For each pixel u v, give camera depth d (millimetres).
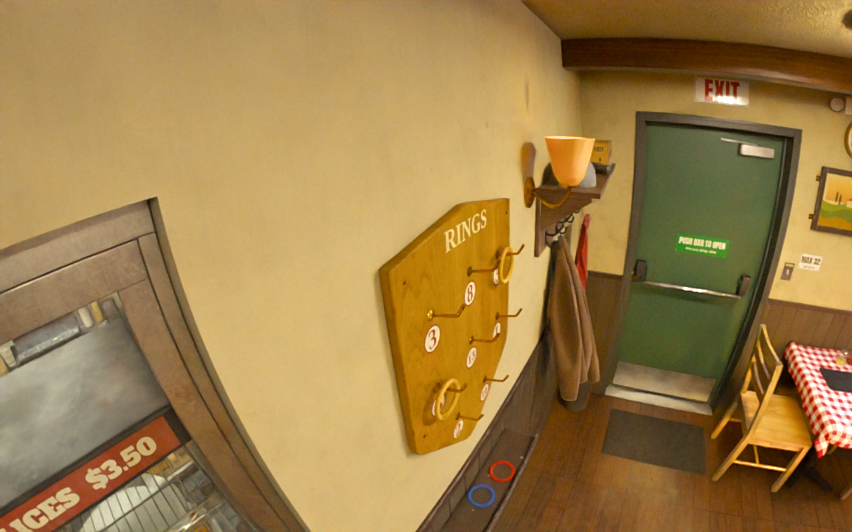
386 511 595
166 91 214
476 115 691
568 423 2175
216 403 328
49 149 145
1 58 100
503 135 830
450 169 630
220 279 290
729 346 1847
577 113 1726
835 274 1237
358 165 430
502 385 1129
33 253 162
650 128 1758
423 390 610
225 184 282
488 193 792
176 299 284
